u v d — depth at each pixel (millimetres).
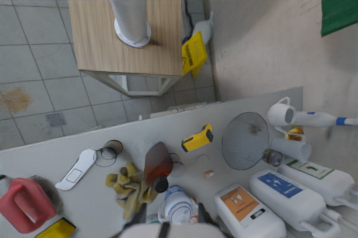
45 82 966
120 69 400
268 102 591
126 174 404
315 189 521
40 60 941
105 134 377
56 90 994
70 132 1059
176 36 446
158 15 418
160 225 106
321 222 473
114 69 395
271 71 814
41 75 953
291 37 671
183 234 96
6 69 887
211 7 1225
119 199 415
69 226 364
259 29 825
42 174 338
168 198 403
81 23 354
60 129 1034
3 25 857
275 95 601
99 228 405
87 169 357
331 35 536
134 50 407
